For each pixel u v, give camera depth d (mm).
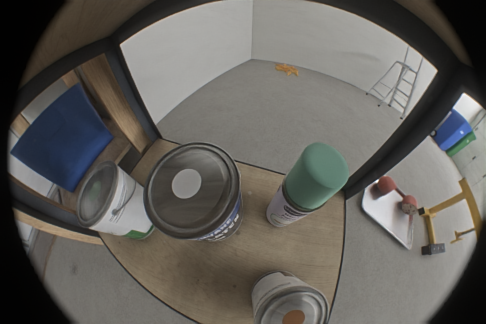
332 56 1408
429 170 512
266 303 97
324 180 98
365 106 1065
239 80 1123
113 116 244
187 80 838
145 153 380
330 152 117
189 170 169
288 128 680
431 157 638
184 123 697
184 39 598
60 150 142
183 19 482
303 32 1283
